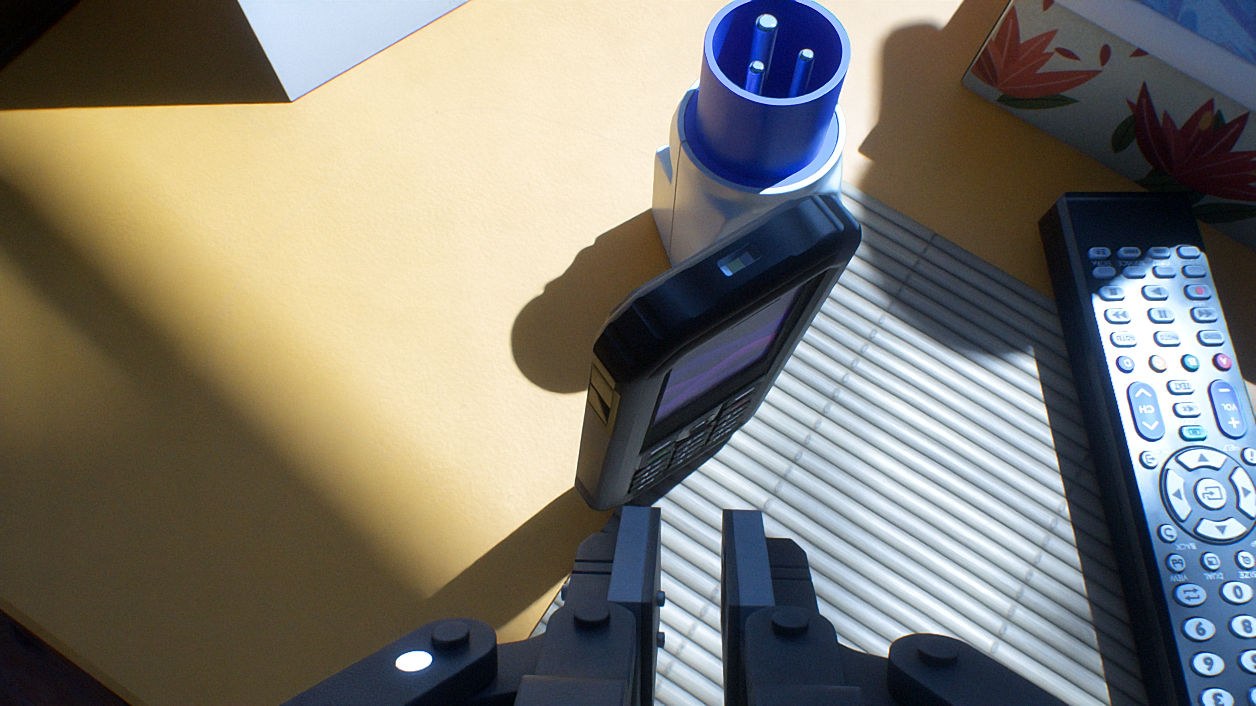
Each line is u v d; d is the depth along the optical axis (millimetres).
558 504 318
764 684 119
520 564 310
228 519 308
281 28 348
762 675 129
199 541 305
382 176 356
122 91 359
